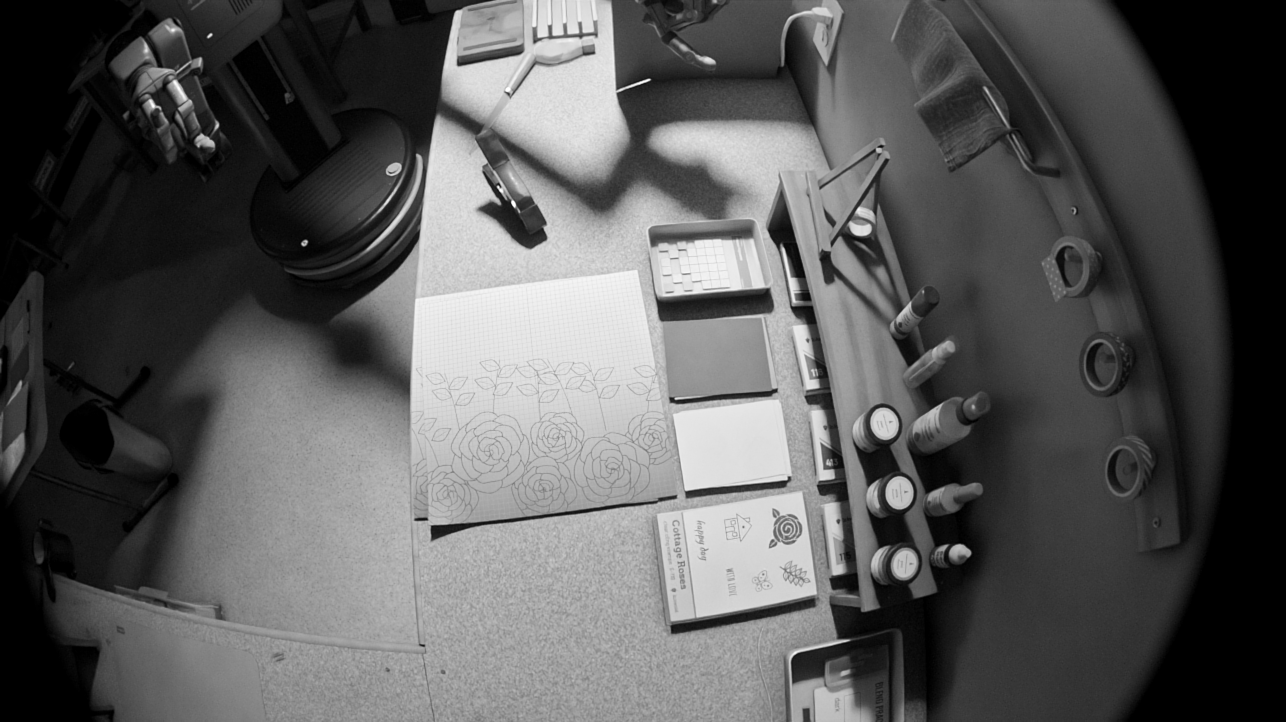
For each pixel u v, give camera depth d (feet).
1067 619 1.097
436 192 2.810
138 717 1.839
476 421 2.382
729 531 2.162
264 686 1.992
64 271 6.104
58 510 4.708
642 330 2.488
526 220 2.594
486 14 3.244
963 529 1.783
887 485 1.692
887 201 2.214
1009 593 1.435
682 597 2.084
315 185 4.941
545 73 3.085
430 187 2.826
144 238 6.063
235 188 6.159
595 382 2.419
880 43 1.913
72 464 4.935
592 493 2.267
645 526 2.231
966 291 1.705
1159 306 0.784
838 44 2.316
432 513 2.230
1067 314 1.165
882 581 1.664
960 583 1.693
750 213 2.692
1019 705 1.236
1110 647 0.868
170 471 4.895
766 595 2.069
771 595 2.068
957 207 1.673
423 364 2.475
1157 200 0.726
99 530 4.640
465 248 2.683
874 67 2.031
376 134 5.117
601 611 2.123
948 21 1.221
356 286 5.506
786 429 2.336
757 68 2.943
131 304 5.686
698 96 2.974
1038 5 0.916
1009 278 1.434
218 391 5.188
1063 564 1.164
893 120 1.998
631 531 2.226
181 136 2.603
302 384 5.172
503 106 2.989
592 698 2.002
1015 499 1.454
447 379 2.448
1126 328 0.880
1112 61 0.726
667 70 2.957
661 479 2.275
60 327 5.707
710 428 2.321
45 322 5.596
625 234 2.671
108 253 6.072
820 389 2.343
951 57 1.215
